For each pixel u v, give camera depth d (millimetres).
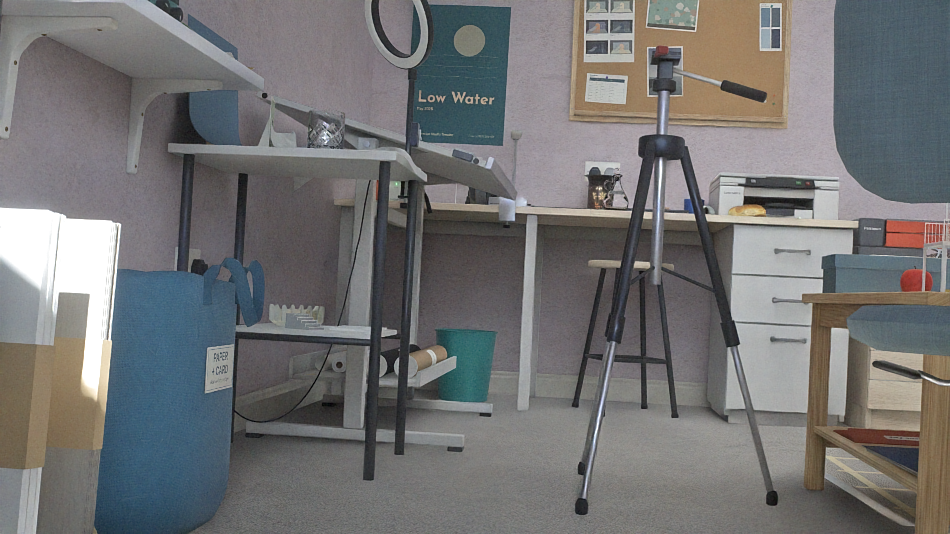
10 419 711
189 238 2387
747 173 3972
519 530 1906
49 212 726
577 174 4464
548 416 3726
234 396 2752
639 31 4442
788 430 3660
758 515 2148
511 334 4474
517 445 2975
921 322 1079
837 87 1114
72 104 1962
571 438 3179
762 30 4389
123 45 1899
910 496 2452
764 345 3762
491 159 2786
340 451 2704
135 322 1641
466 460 2666
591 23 4463
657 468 2691
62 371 814
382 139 2892
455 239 4510
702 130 4416
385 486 2261
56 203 1922
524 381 3856
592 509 2128
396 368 2958
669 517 2086
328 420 3306
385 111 4556
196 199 2607
